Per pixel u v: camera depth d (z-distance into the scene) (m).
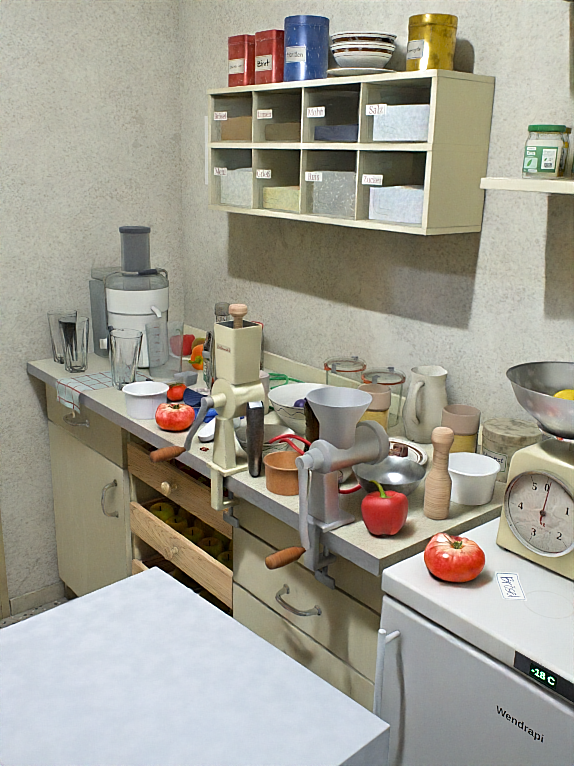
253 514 1.607
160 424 1.780
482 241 1.681
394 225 1.621
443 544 1.194
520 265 1.616
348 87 1.753
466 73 1.526
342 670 1.457
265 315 2.335
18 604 2.540
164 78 2.446
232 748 0.848
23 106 2.190
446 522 1.380
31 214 2.277
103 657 0.995
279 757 0.836
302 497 1.292
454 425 1.597
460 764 1.152
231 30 2.236
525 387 1.259
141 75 2.394
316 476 1.334
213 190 2.131
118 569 2.200
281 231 2.210
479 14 1.594
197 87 2.414
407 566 1.228
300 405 1.790
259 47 1.938
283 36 1.904
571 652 1.022
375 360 1.999
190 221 2.572
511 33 1.545
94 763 0.822
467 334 1.754
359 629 1.397
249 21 2.167
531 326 1.620
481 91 1.567
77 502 2.359
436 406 1.721
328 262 2.077
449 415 1.600
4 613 2.515
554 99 1.497
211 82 2.353
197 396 2.004
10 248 2.261
